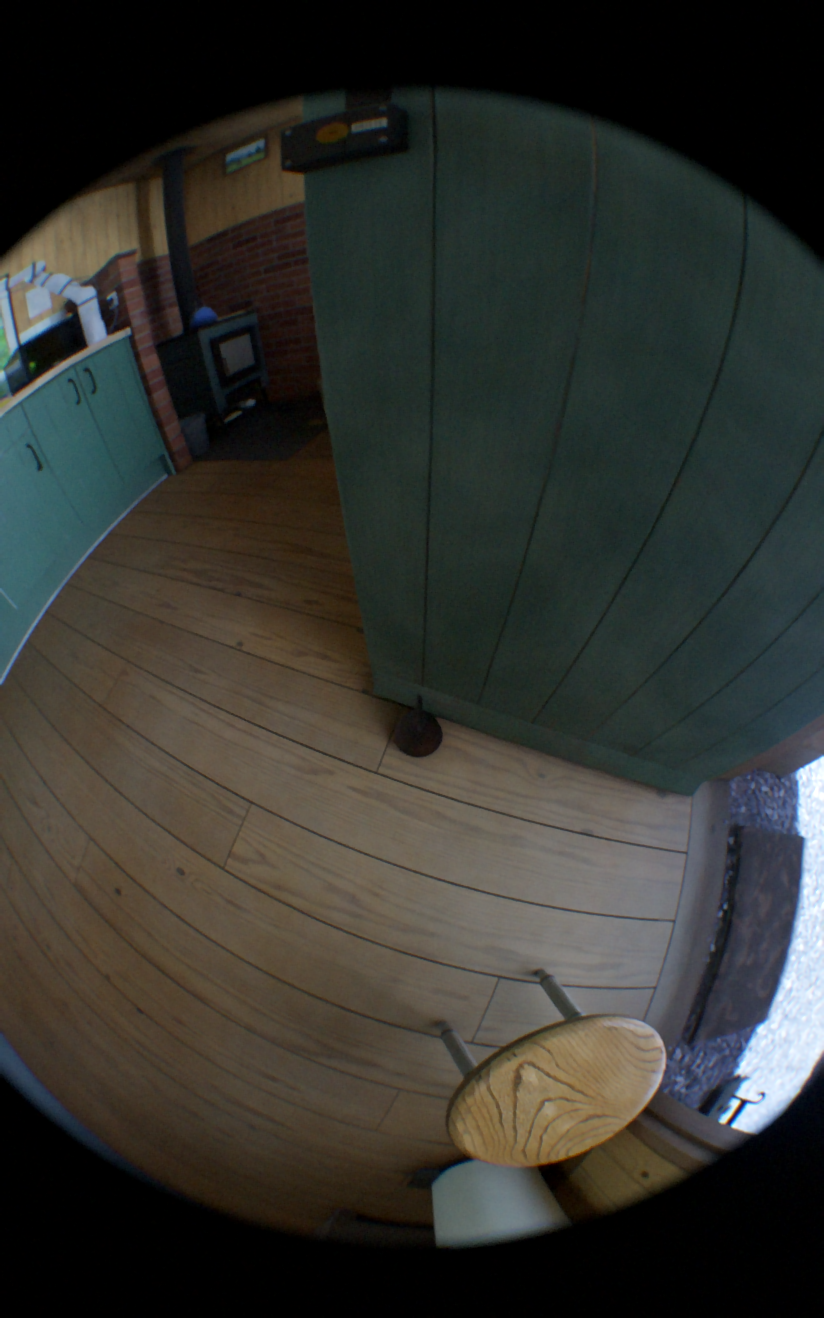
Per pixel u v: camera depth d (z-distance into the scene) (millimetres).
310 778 729
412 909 592
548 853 640
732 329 100
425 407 285
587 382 209
